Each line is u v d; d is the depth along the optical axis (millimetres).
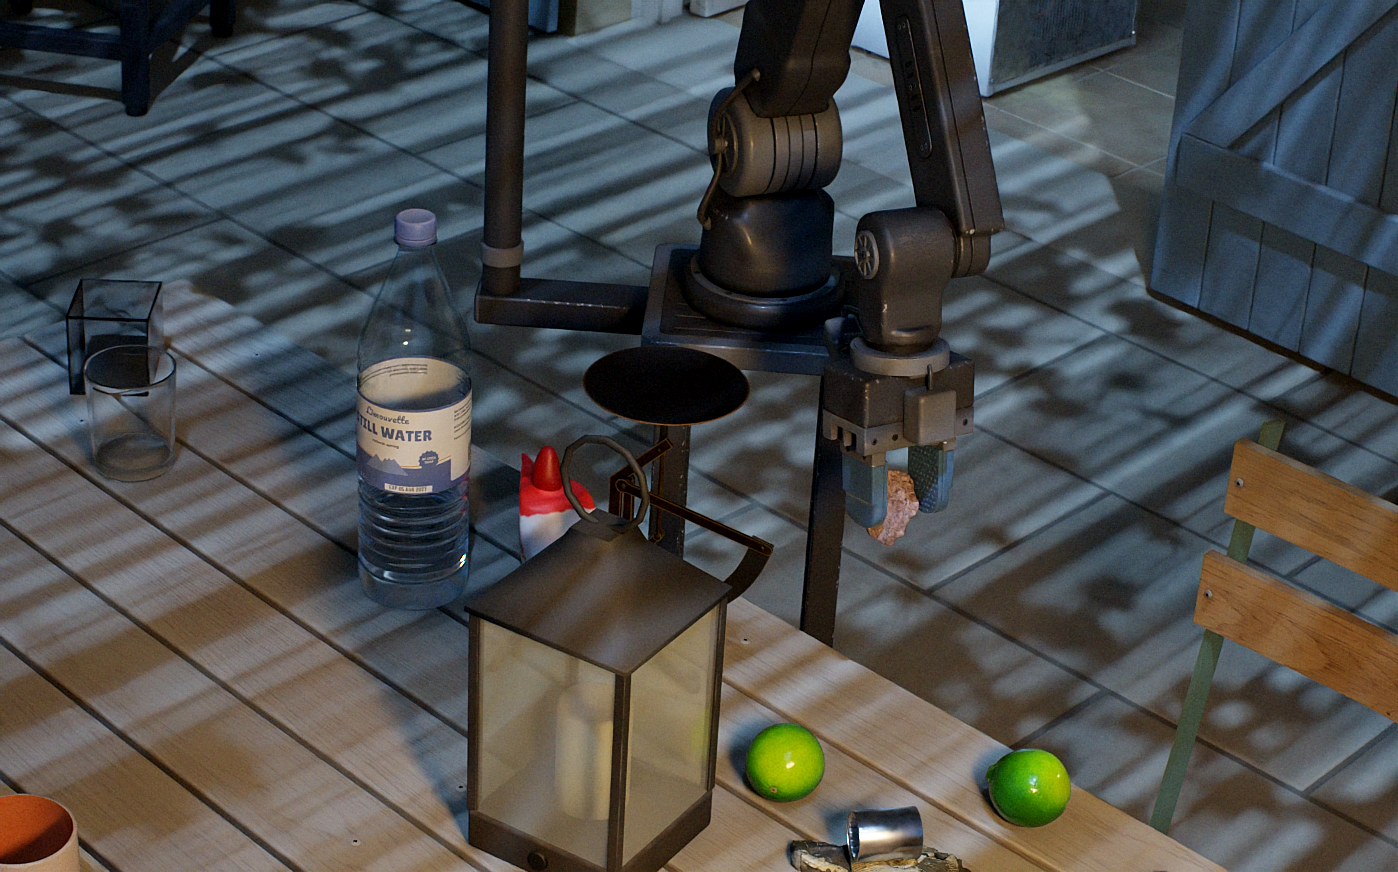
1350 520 2193
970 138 1914
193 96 4991
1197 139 4283
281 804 1922
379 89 5064
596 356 4176
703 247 2252
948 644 3539
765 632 2159
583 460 3898
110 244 4423
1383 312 4155
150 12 5361
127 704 2014
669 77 5182
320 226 4527
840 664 2126
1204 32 4231
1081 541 3784
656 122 4996
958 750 2034
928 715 2072
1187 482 3949
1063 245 4627
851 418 1921
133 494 2280
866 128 5021
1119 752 3346
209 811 1908
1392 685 2190
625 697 1760
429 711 2046
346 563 2208
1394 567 2177
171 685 2040
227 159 4745
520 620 1785
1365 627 2198
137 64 4840
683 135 4950
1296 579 3731
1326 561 3777
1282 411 4166
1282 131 4185
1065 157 4975
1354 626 2202
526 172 4766
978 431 4044
